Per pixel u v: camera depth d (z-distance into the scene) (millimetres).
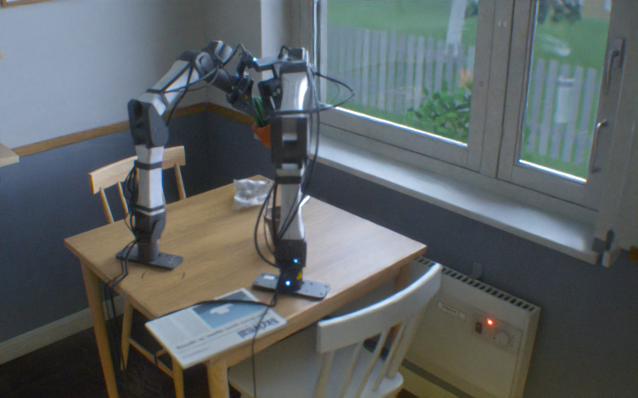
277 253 1668
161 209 1792
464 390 2076
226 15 2589
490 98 1981
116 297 2816
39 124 2340
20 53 2205
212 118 2868
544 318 1872
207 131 2918
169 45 2642
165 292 1682
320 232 2015
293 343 1946
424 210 2110
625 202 1588
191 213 2137
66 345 2623
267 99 1838
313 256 1873
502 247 1920
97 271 1806
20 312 2499
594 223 1832
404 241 1961
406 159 2308
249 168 2765
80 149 2495
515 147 1974
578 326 1790
